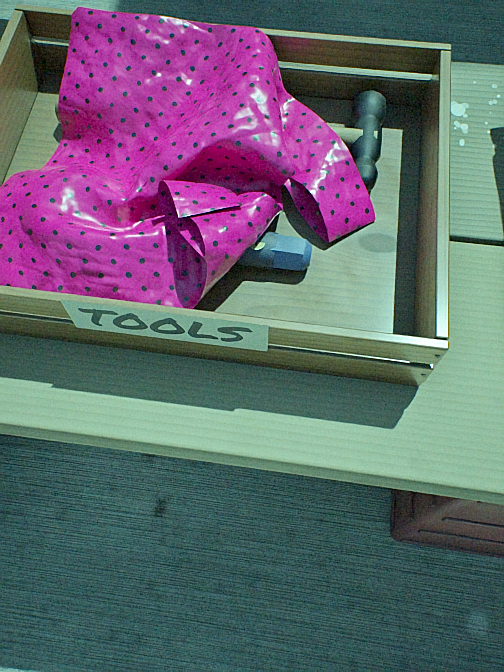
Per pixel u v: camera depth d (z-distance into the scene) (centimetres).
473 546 77.2
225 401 47.4
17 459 89.1
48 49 59.1
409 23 128.1
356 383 47.9
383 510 85.4
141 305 42.4
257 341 43.8
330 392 47.6
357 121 55.3
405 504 76.5
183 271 48.9
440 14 129.1
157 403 47.3
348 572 82.0
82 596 81.1
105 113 54.6
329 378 48.1
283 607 80.2
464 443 45.8
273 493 86.5
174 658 77.8
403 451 45.5
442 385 47.8
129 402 47.4
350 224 51.8
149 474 87.9
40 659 78.0
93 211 49.8
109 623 79.6
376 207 53.8
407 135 57.4
